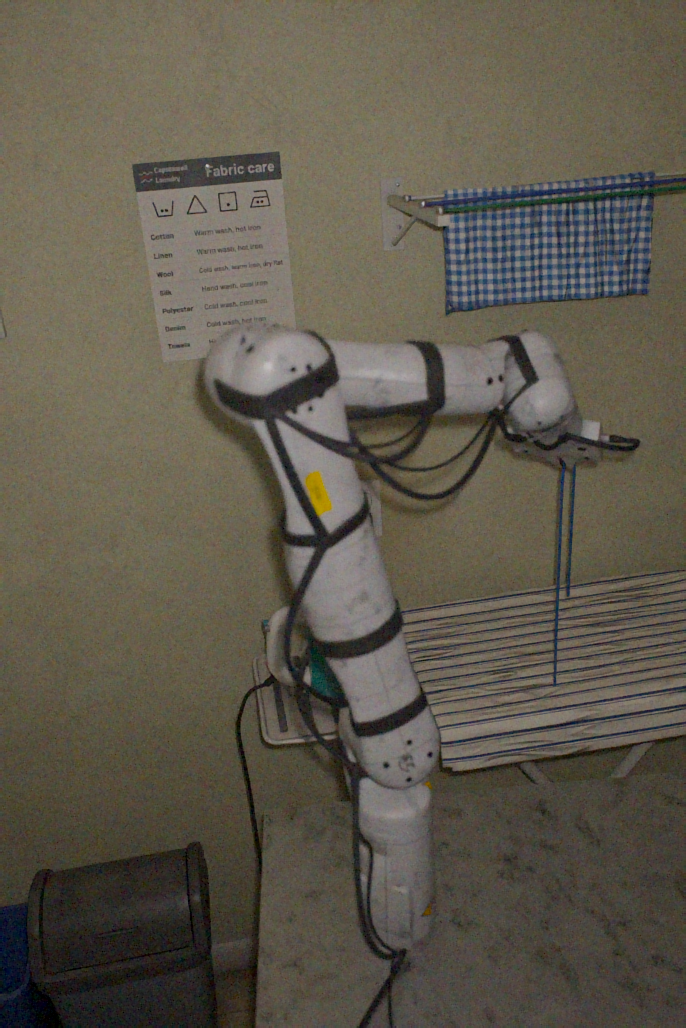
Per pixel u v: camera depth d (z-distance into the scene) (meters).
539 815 1.214
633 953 1.013
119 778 1.754
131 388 1.441
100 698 1.671
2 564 1.528
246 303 1.412
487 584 1.714
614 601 1.626
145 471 1.503
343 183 1.367
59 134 1.274
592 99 1.378
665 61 1.374
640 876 1.110
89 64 1.244
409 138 1.356
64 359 1.404
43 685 1.639
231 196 1.342
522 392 0.898
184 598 1.614
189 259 1.369
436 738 0.927
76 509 1.510
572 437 1.016
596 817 1.203
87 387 1.428
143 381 1.440
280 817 1.246
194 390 1.460
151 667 1.662
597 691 1.385
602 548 1.725
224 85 1.284
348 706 0.930
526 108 1.367
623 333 1.548
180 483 1.522
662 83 1.386
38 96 1.250
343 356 0.821
